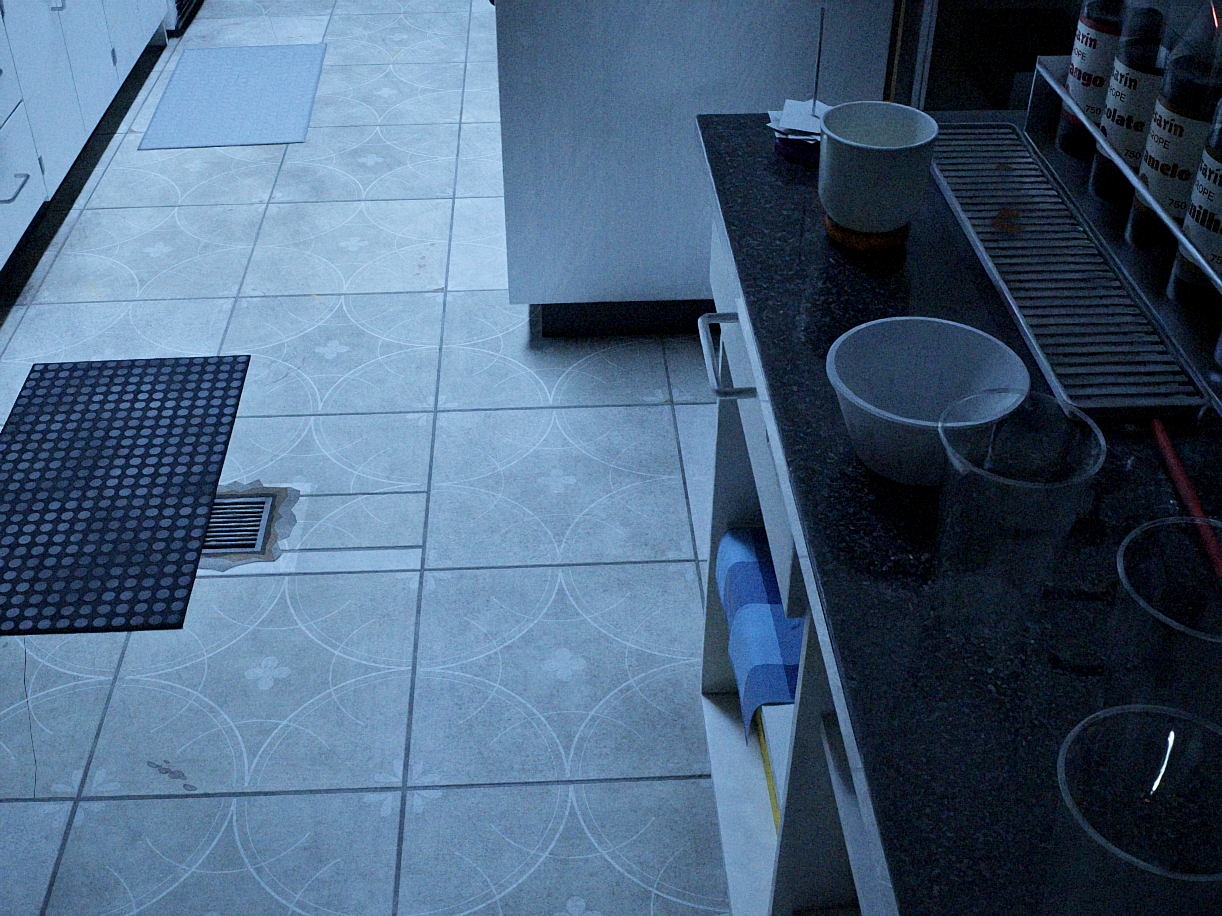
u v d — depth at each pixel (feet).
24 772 6.293
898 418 2.825
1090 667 2.560
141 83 13.068
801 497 2.972
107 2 11.759
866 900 3.250
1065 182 4.202
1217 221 3.373
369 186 11.222
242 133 12.053
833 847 4.099
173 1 13.935
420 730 6.517
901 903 2.150
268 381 8.915
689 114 8.290
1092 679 2.535
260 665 6.859
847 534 2.872
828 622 2.667
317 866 5.891
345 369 9.030
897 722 2.452
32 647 6.950
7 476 8.071
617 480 8.073
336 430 8.477
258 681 6.770
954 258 3.834
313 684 6.756
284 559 7.509
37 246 10.417
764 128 4.549
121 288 9.893
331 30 14.211
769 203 4.103
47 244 10.438
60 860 5.904
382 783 6.259
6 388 8.854
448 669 6.840
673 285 9.018
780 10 7.922
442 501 7.916
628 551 7.561
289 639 7.008
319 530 7.703
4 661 6.868
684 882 5.828
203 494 7.936
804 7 7.917
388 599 7.249
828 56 8.108
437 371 9.015
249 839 6.003
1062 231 3.873
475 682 6.769
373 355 9.167
